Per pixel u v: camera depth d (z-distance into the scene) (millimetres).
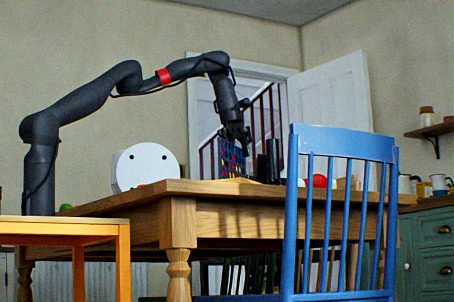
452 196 3516
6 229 1858
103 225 1956
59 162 4417
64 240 2340
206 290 4228
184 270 1882
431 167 4187
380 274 2232
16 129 4323
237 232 1995
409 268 3720
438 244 3544
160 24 4866
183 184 1854
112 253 2803
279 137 7796
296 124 1821
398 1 4460
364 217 1917
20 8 4433
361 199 2119
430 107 4051
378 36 4636
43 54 4462
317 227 2122
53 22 4520
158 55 4825
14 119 4325
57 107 2232
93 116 4558
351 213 2190
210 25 5047
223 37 5082
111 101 4627
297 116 5144
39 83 4426
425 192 3873
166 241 1901
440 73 4132
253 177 3795
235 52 5110
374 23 4671
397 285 3799
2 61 4337
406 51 4399
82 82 4555
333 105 4830
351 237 2178
